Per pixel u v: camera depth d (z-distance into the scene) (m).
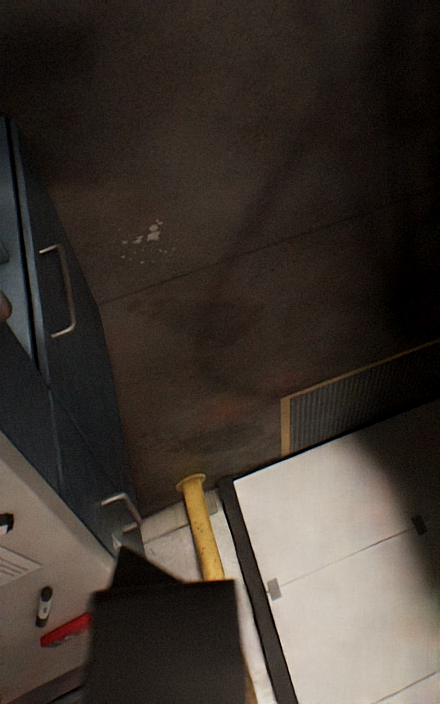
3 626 0.991
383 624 3.202
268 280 2.323
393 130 1.952
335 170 1.994
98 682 0.070
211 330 2.436
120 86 1.481
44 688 1.738
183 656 0.072
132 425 2.772
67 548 0.851
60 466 0.865
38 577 0.892
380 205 2.225
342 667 3.107
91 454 1.123
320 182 2.011
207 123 1.659
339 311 2.698
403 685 3.055
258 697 3.140
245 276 2.250
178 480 3.435
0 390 0.681
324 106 1.769
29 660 1.194
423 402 3.885
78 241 1.811
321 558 3.398
